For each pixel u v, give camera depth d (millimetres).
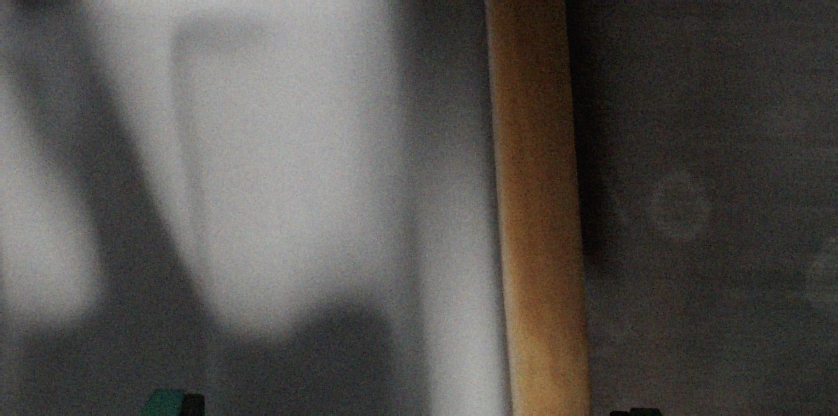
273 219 200
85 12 202
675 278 214
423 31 162
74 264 209
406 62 165
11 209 208
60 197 207
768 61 204
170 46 200
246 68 195
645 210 213
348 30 193
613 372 219
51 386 213
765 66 204
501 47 174
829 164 205
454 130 164
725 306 213
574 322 179
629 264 215
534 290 179
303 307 202
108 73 203
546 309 179
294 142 198
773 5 202
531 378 182
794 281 210
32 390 214
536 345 180
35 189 206
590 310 218
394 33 167
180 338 210
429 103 164
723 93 206
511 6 172
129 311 211
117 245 209
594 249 216
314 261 201
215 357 207
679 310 215
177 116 202
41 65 203
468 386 170
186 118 200
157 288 209
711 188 210
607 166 213
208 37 197
